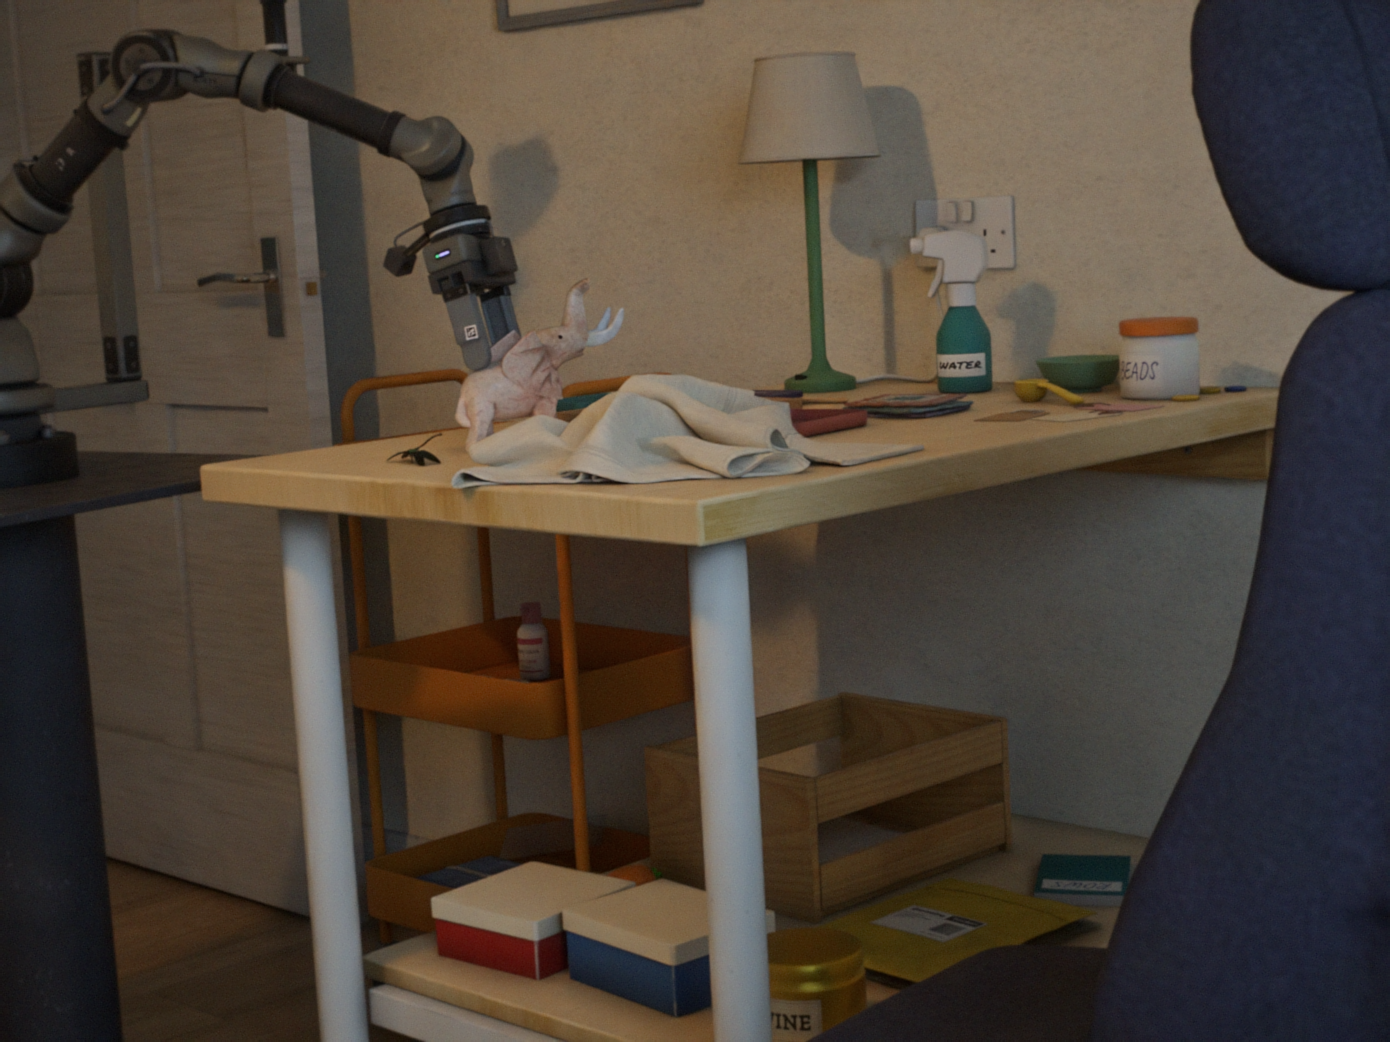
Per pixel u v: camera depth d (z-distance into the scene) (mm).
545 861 3359
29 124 3859
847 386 2717
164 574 3728
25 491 2317
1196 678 2588
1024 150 2655
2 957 2433
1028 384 2425
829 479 1883
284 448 3442
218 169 3488
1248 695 1237
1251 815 1233
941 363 2593
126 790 3907
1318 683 1216
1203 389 2425
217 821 3717
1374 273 1232
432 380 3202
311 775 2291
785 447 1967
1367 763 1208
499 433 2020
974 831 2584
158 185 3609
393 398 3553
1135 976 1275
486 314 2314
